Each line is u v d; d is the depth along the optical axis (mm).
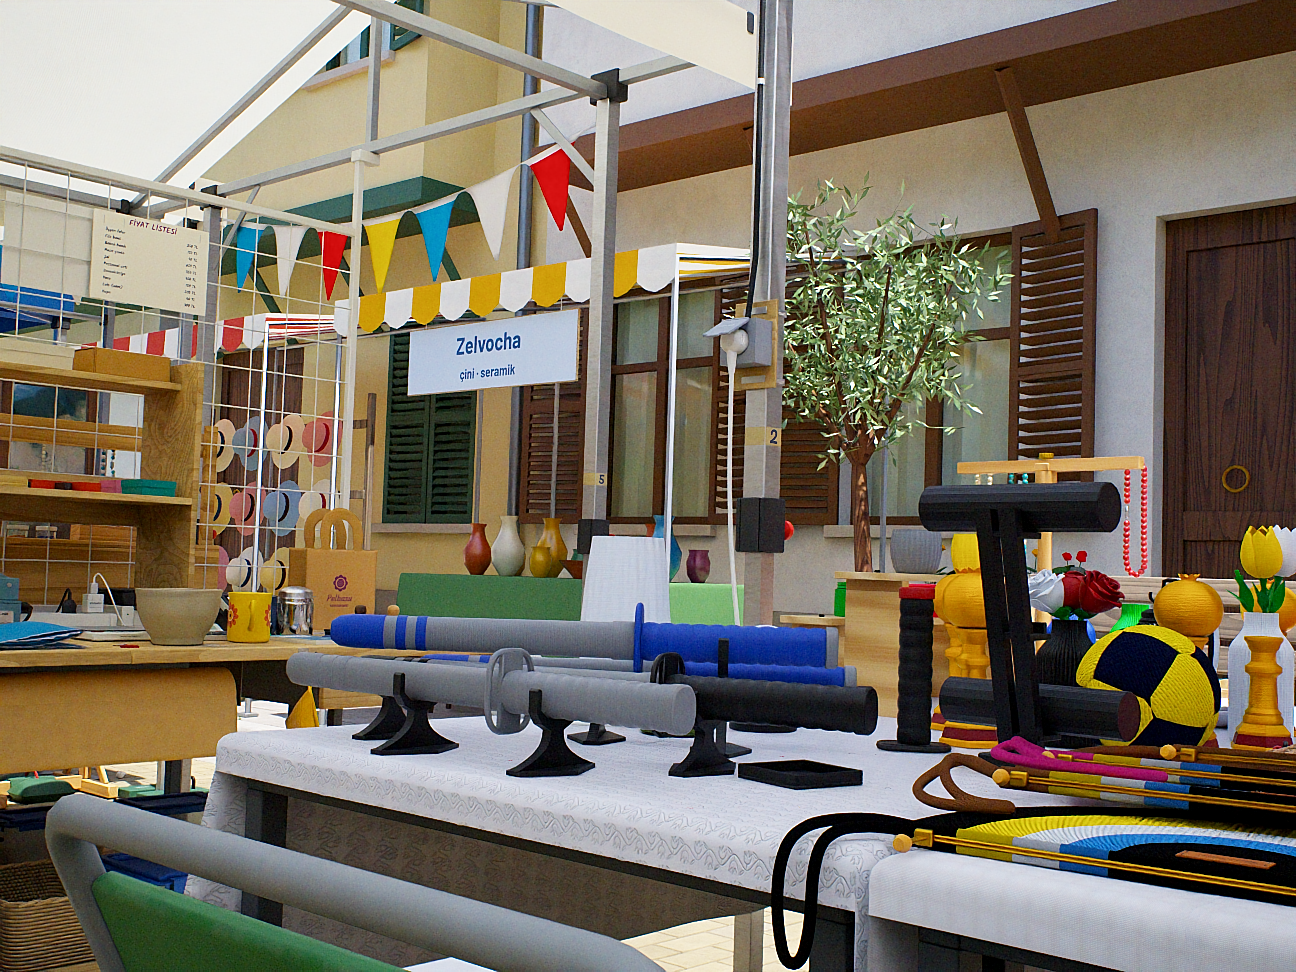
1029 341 6412
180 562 3247
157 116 4450
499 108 3607
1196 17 5424
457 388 6396
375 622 1429
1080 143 6325
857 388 5225
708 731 1268
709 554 7600
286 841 1495
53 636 2564
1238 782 1058
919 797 1027
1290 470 5753
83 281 3382
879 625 1834
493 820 1157
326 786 1311
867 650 1844
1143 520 2237
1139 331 6087
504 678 1263
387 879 569
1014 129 6137
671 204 7946
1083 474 6120
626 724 1177
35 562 3324
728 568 7507
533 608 6206
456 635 1422
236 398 11030
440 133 3772
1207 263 6032
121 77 4219
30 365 3039
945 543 6650
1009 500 1289
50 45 4009
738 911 2019
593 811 1087
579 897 1805
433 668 1326
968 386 5485
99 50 4077
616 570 1616
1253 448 5856
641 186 8074
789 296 7240
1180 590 1502
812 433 7151
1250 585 4523
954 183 6742
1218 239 5989
